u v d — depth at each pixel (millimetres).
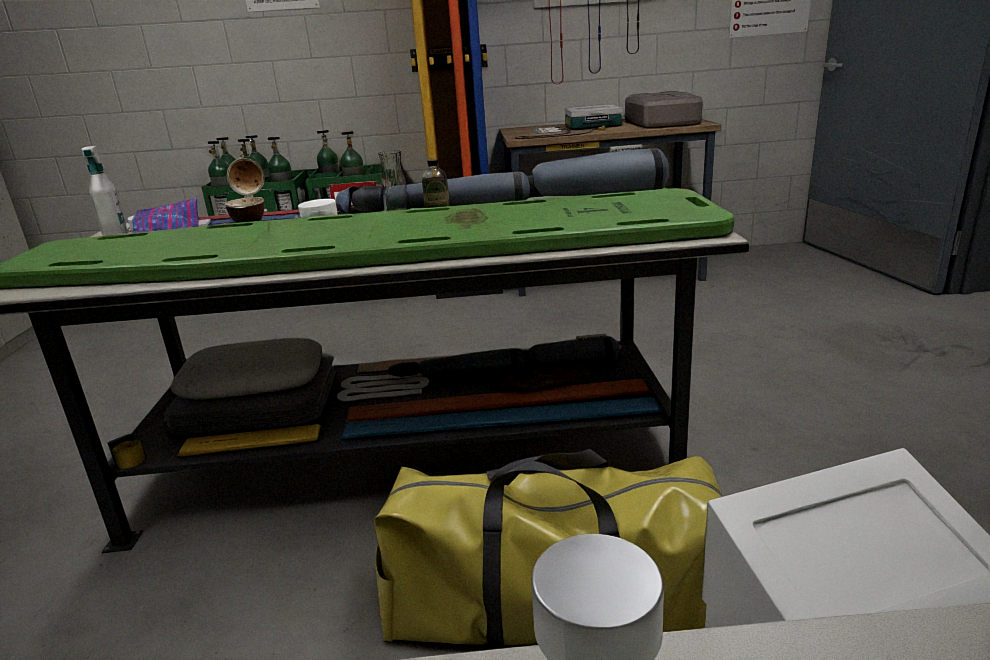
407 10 3472
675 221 1642
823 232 3883
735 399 2424
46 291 1598
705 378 2584
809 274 3568
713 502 937
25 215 3742
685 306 1735
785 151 3883
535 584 206
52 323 1646
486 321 3261
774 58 3683
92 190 1936
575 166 2068
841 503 954
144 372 2976
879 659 381
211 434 2001
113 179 3698
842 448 2108
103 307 1639
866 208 3531
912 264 3285
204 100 3574
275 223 1907
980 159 2948
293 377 2015
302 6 3430
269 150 3691
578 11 3527
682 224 1627
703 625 1470
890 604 847
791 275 3572
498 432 1903
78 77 3495
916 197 3209
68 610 1696
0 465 2347
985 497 1861
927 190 3143
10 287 1632
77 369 3055
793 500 945
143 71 3503
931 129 3078
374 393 2158
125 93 3537
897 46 3203
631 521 1394
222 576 1765
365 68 3564
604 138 3243
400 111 3658
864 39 3395
